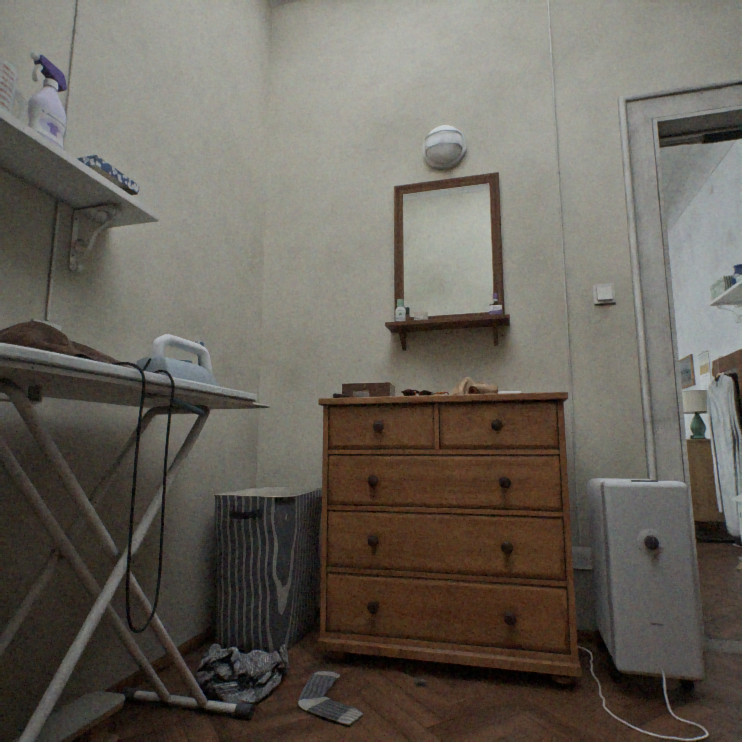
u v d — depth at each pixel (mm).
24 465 1232
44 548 1276
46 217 1318
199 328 1963
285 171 2560
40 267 1296
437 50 2441
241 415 2249
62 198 1344
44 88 1219
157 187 1753
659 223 2052
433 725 1328
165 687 1540
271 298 2476
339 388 2319
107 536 1073
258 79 2540
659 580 1473
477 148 2316
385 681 1580
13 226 1228
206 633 1912
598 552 1690
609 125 2178
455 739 1263
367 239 2391
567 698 1471
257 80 2529
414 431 1736
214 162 2114
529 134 2263
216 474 2039
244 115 2383
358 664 1703
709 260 4392
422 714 1383
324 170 2504
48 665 1274
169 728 1315
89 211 1408
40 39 1322
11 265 1219
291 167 2555
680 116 2089
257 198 2479
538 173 2227
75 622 1357
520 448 1645
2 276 1196
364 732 1295
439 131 2267
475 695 1489
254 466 2346
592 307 2088
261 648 1780
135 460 982
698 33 2139
